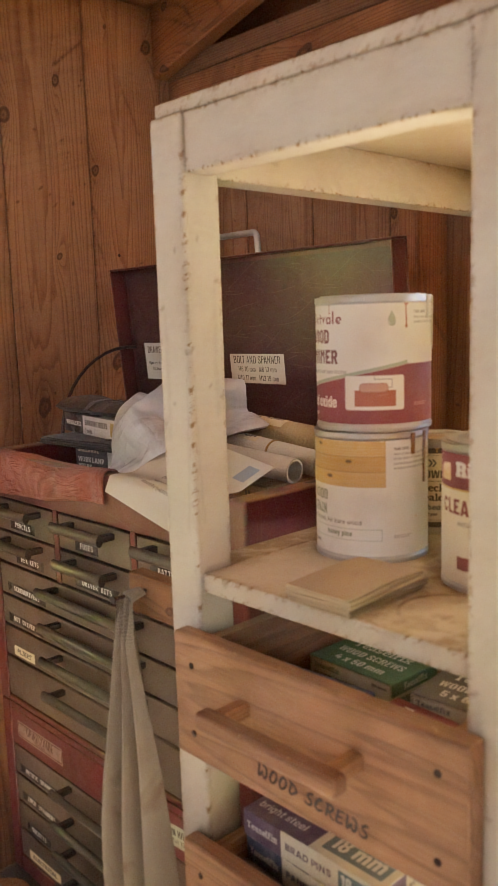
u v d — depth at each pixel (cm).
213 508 74.7
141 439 120.1
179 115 68.5
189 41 160.9
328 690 61.4
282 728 65.4
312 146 60.3
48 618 132.9
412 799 56.6
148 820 78.9
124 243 168.7
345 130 56.7
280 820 75.0
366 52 54.8
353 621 62.0
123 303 159.9
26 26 150.0
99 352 166.8
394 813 57.9
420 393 74.8
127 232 169.0
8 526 139.2
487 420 51.0
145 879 79.3
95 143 162.0
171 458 74.9
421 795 56.0
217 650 70.3
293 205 163.4
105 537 114.6
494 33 47.6
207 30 156.9
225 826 79.2
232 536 96.9
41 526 130.8
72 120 158.1
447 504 68.0
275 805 77.4
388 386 73.3
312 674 64.1
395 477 74.6
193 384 71.9
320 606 64.0
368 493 74.8
